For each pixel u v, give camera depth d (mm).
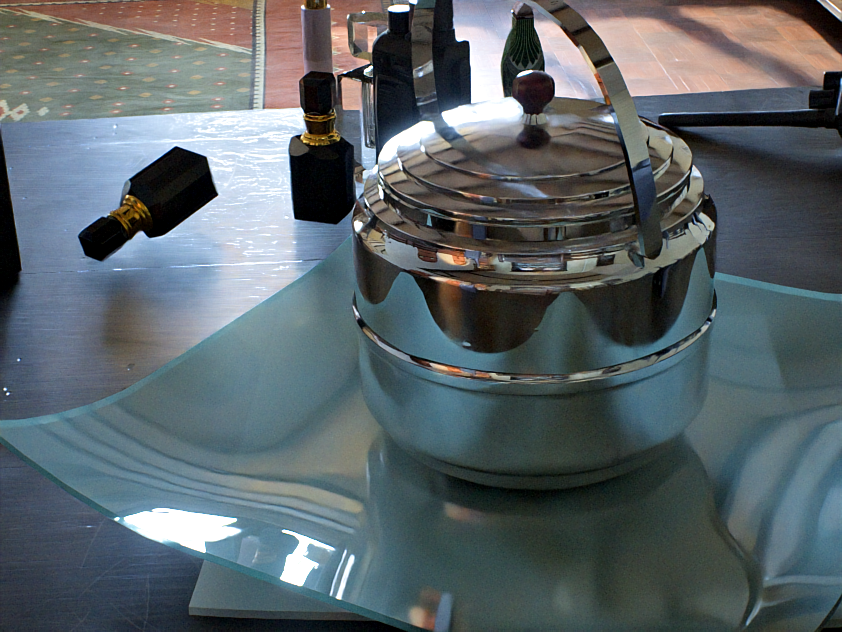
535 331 608
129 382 778
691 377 654
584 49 579
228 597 611
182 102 3472
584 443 633
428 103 714
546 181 611
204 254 914
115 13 4127
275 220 956
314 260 903
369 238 641
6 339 822
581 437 631
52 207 982
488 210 605
